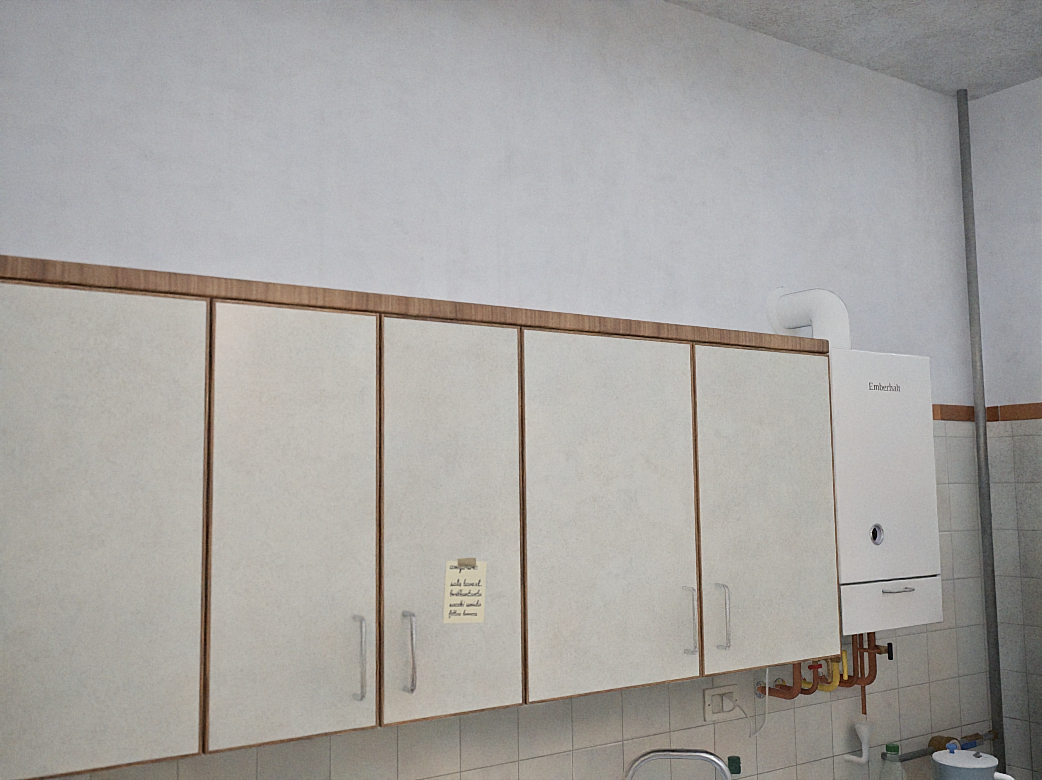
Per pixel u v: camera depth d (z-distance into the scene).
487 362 1.940
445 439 1.874
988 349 3.415
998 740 3.197
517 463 1.957
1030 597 3.259
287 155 2.114
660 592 2.126
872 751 2.954
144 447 1.578
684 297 2.700
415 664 1.760
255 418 1.680
